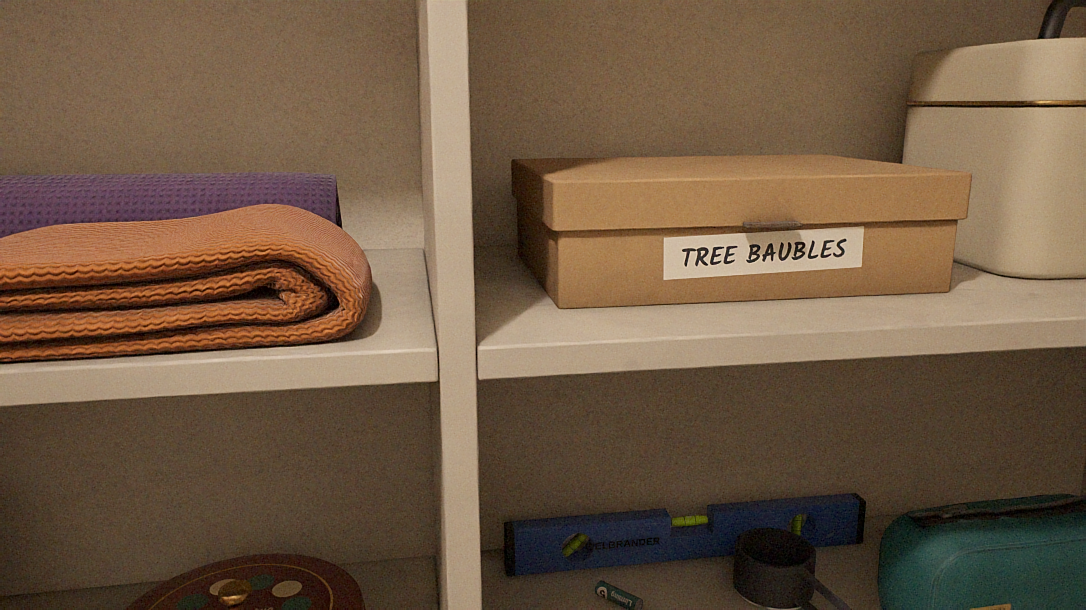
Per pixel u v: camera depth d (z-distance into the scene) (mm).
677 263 586
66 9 734
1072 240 662
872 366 951
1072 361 993
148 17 746
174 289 479
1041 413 1003
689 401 923
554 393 894
